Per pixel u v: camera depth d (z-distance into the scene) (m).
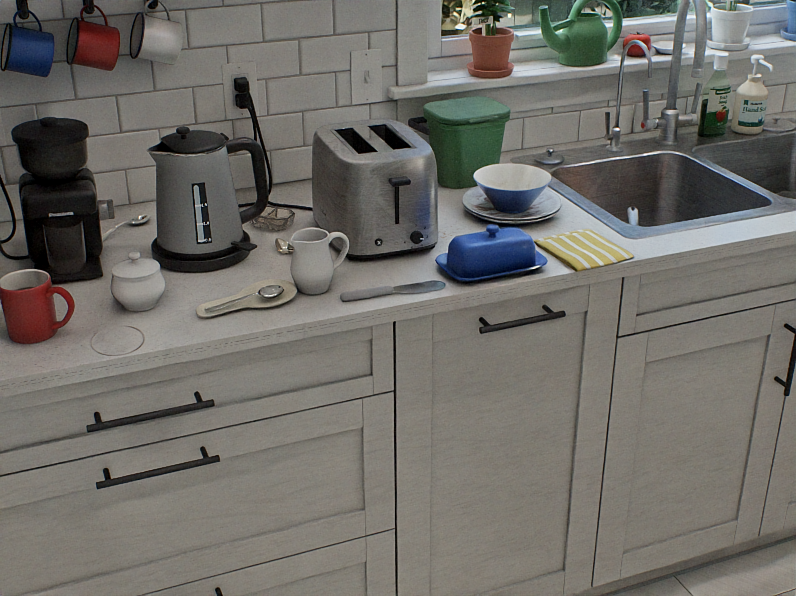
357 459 1.916
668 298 2.038
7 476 1.656
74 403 1.655
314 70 2.198
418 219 1.902
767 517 2.435
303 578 1.988
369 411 1.870
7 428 1.629
